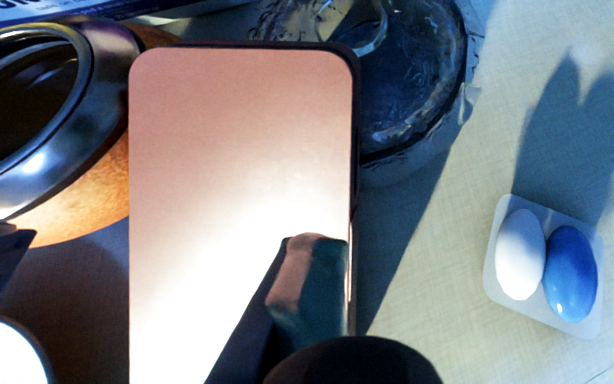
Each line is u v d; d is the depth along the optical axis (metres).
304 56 0.106
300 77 0.106
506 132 0.182
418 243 0.152
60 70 0.120
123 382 0.122
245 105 0.105
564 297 0.131
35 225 0.100
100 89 0.107
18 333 0.110
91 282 0.137
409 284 0.144
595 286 0.135
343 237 0.109
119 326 0.130
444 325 0.137
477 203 0.162
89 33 0.116
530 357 0.134
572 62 0.209
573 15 0.229
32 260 0.139
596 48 0.216
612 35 0.222
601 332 0.140
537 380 0.130
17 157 0.092
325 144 0.107
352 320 0.119
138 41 0.125
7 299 0.132
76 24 0.118
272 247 0.107
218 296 0.107
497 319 0.139
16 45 0.117
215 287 0.107
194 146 0.104
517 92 0.195
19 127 0.109
